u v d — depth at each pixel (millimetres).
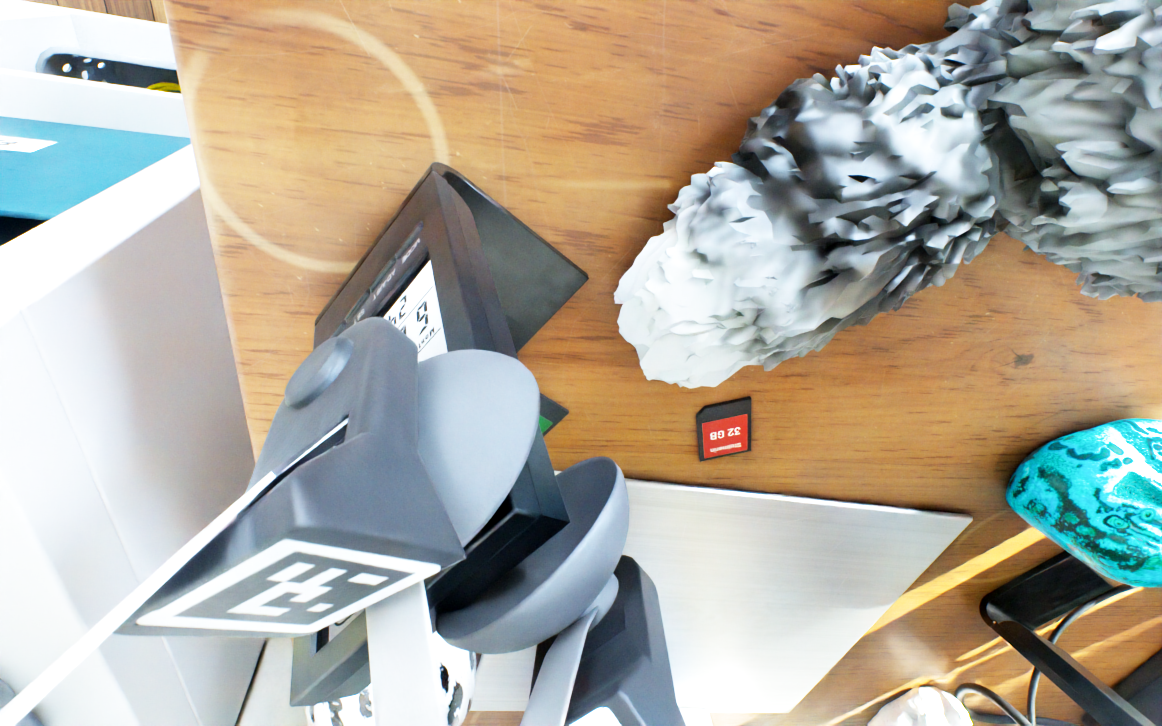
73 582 233
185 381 312
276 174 169
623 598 91
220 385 357
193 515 334
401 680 53
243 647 433
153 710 305
